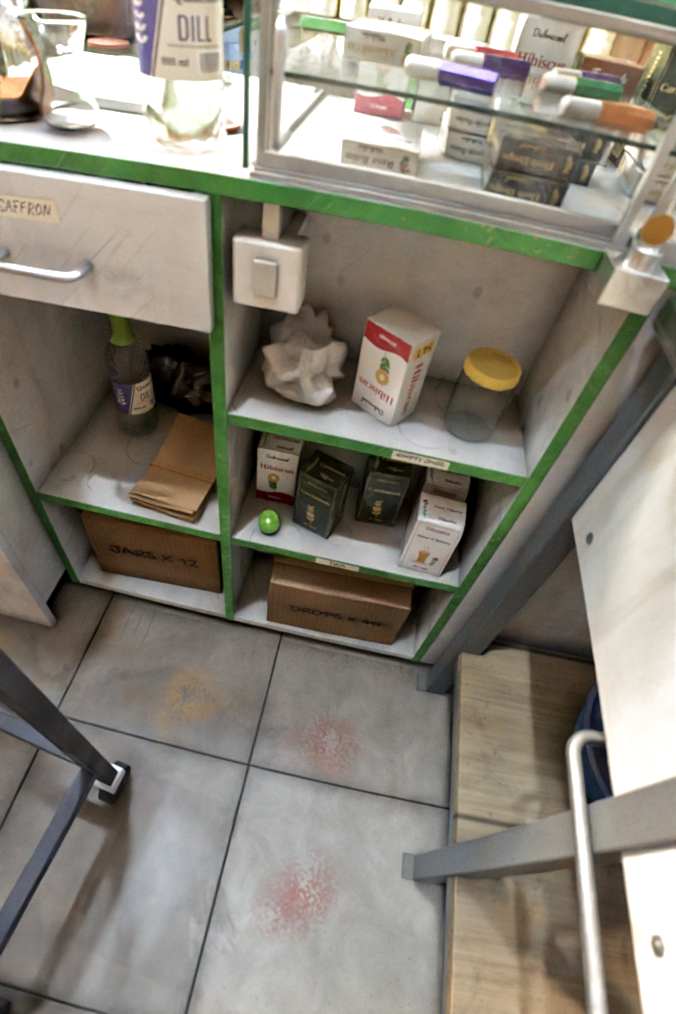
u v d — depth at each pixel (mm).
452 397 737
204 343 1053
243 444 814
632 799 378
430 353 623
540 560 685
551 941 654
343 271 669
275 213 471
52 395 874
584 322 564
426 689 1090
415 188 438
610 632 476
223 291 531
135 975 742
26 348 775
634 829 368
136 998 724
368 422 681
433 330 603
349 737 1016
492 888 689
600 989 343
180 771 940
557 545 655
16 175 456
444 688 1062
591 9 316
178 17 378
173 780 929
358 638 1095
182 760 953
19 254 519
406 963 788
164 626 1125
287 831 896
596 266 437
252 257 497
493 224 432
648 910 341
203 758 960
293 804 926
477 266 630
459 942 645
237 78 704
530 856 505
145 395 940
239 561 1024
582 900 382
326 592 976
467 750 812
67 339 880
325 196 438
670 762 358
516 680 899
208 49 403
